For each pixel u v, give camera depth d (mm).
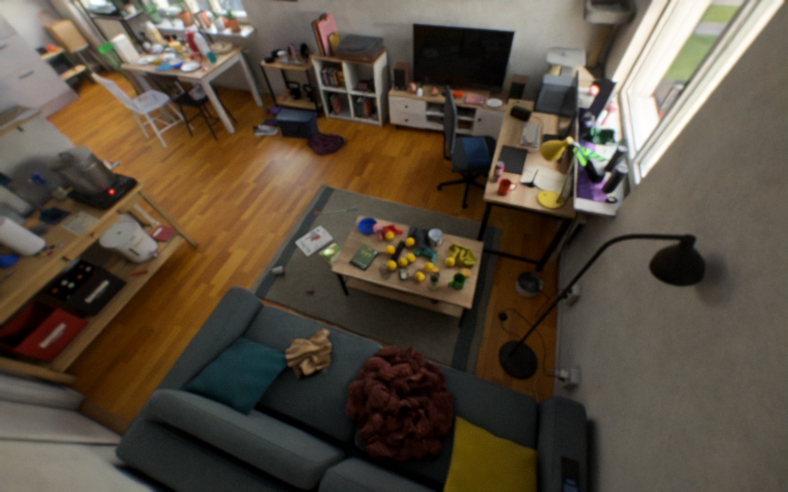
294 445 1288
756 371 759
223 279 2645
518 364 2085
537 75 3128
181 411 1303
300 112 3699
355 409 1574
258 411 1757
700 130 1207
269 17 3608
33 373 1951
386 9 3126
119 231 2459
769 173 861
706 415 865
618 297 1505
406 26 3186
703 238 1046
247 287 2585
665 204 1313
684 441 916
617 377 1341
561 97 2445
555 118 2546
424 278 2067
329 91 3836
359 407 1573
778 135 863
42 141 2126
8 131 1821
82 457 1212
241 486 1176
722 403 826
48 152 2168
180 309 2496
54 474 1003
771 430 693
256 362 1633
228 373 1572
